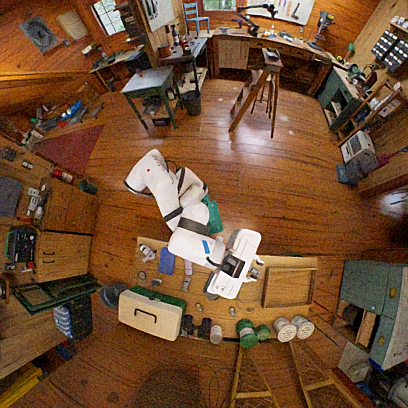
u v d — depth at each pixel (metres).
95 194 1.766
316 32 1.049
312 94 1.997
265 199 1.620
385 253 0.967
